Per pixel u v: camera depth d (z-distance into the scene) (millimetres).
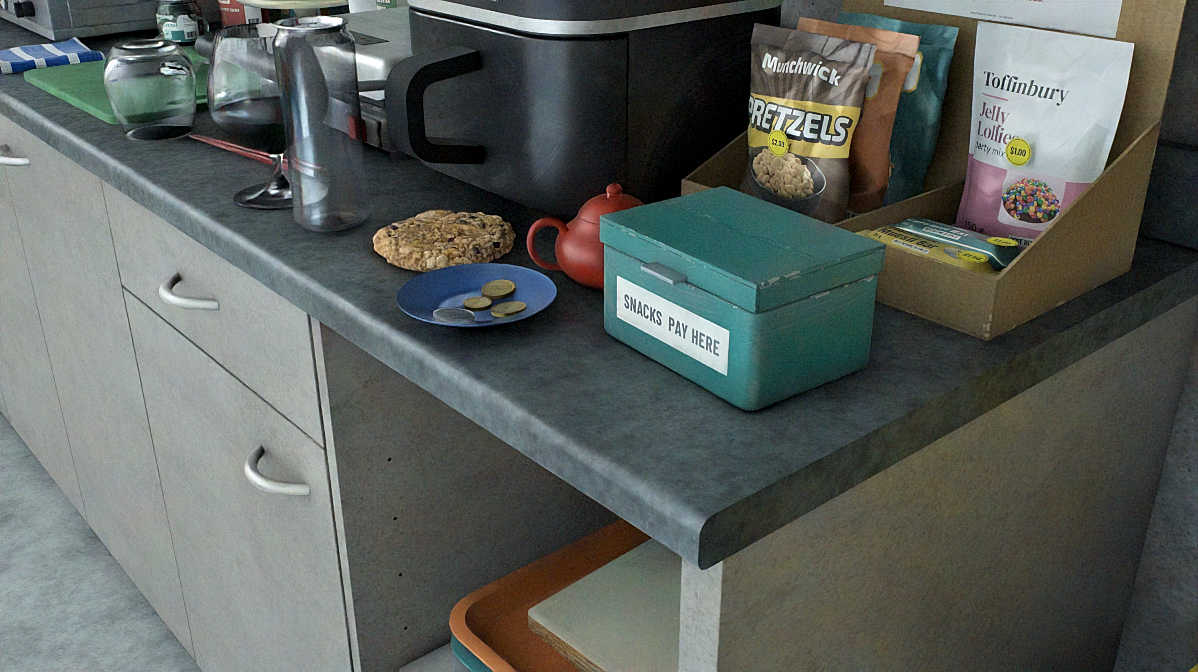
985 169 899
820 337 692
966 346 764
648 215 749
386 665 1111
